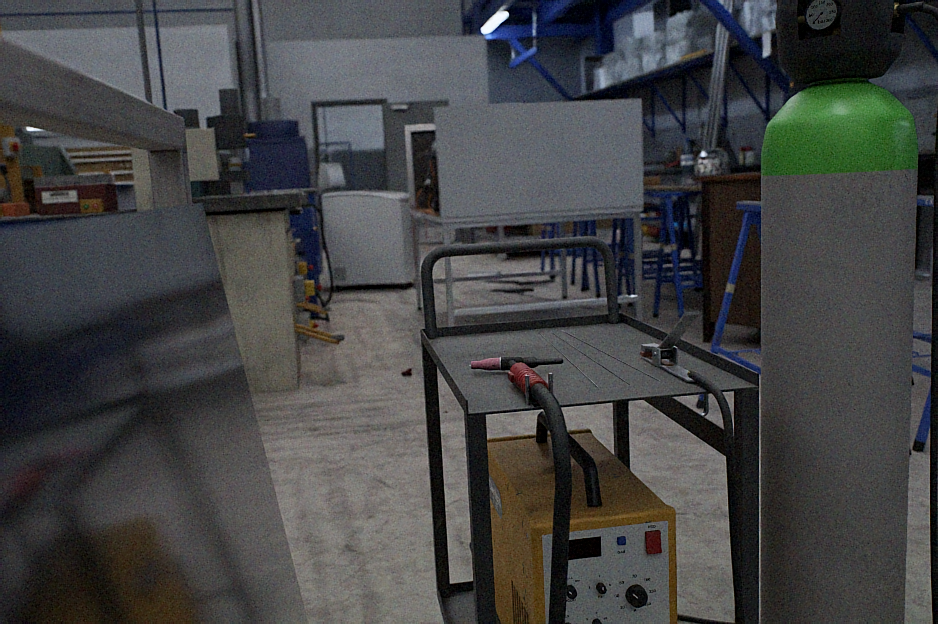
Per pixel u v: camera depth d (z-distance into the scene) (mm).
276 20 14753
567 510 1045
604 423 3344
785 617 1460
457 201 4808
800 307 1358
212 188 5097
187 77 10641
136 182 4099
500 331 1691
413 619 1938
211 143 4125
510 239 9654
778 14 1363
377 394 3984
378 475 2893
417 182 6364
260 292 4059
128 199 10747
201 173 4139
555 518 1049
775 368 1415
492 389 1243
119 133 729
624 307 6065
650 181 5983
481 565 1159
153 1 5677
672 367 1297
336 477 2896
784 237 1364
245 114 11731
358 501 2669
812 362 1358
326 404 3854
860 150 1283
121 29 10445
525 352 1485
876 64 1307
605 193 4946
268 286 4060
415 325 5786
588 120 4866
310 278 6281
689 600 1957
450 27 15216
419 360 4674
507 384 1268
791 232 1352
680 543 2253
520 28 13730
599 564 1256
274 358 4115
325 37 14918
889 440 1362
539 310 6114
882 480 1368
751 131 9655
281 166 11218
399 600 2029
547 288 7252
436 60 12437
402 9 15046
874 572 1390
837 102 1305
